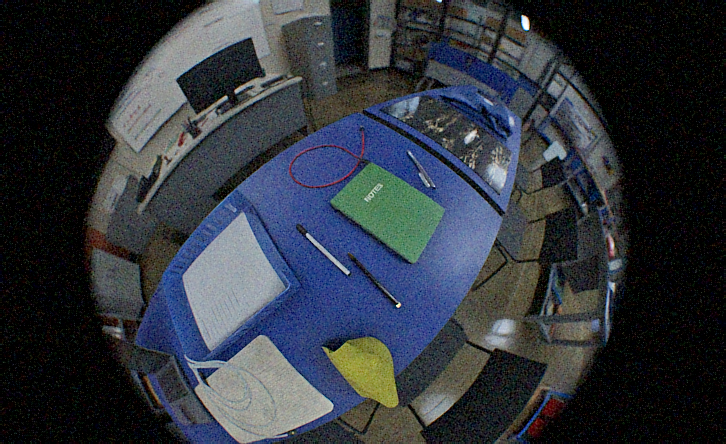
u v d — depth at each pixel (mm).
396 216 313
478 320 859
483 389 241
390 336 243
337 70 2626
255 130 860
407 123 452
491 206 340
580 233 518
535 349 644
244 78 571
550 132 1894
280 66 1451
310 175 367
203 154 662
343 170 371
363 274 284
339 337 243
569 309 685
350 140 414
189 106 920
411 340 238
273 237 310
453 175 372
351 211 317
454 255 294
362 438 525
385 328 248
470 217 326
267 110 808
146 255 987
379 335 244
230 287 260
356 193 332
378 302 266
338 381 210
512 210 689
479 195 351
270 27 770
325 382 208
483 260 288
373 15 1191
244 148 895
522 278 941
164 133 832
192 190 738
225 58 357
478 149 423
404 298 267
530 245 1053
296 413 170
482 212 332
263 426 137
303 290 273
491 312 869
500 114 428
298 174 369
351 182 343
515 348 709
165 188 533
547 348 595
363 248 302
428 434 203
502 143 464
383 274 284
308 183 358
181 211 734
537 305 821
